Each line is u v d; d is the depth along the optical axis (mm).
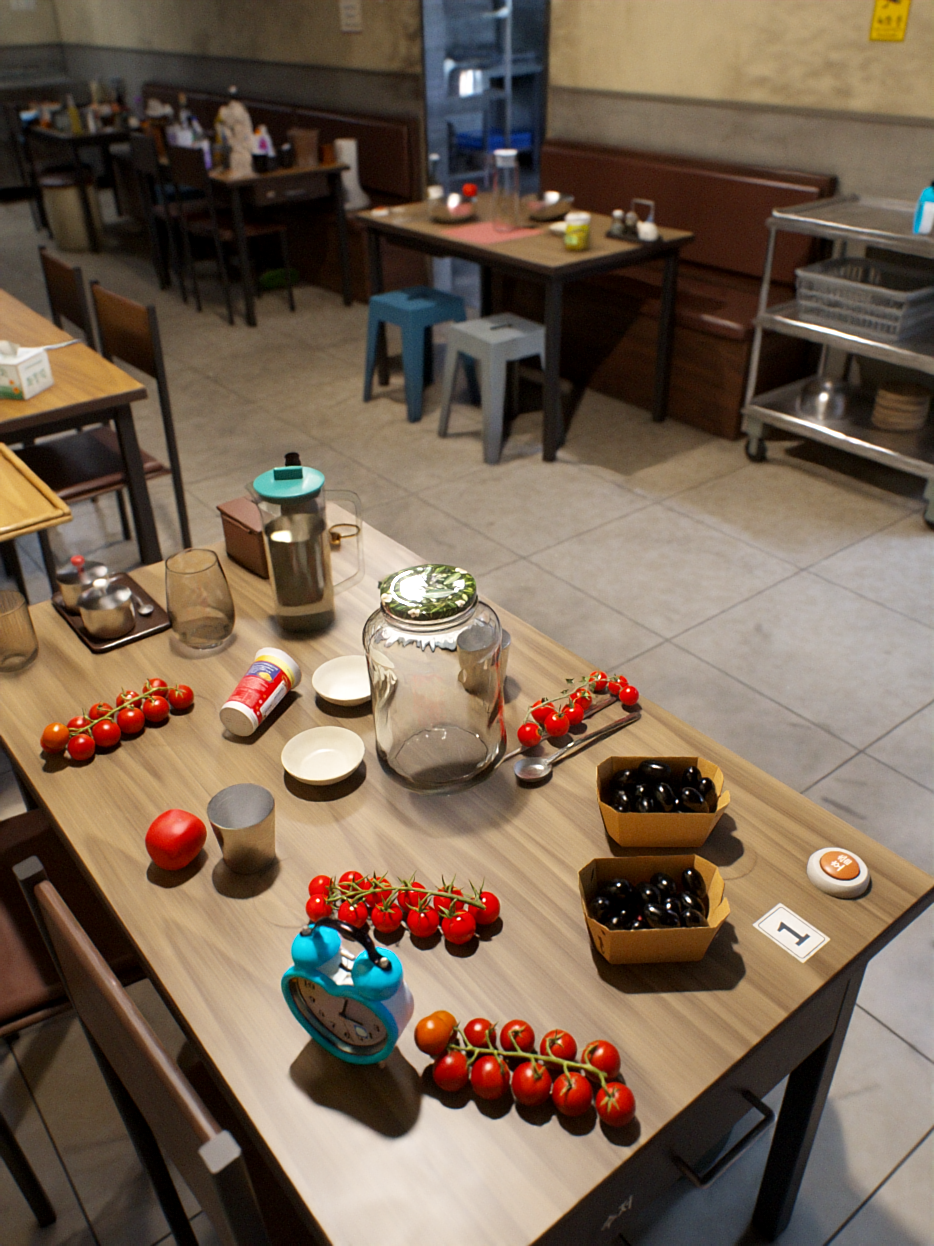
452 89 5472
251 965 987
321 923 833
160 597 1579
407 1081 880
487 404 3643
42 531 2531
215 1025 931
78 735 1242
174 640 1476
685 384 3944
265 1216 1036
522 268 3478
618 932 938
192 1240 1300
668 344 3865
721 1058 891
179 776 1223
